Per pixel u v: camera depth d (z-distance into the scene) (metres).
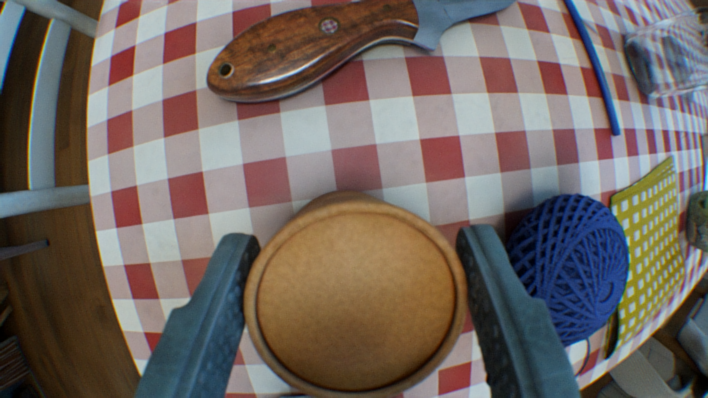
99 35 0.158
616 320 0.188
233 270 0.083
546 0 0.169
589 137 0.178
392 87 0.171
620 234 0.113
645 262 0.178
